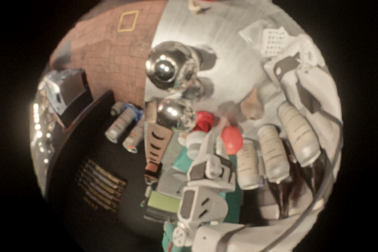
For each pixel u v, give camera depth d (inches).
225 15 2.40
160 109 4.53
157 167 22.77
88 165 33.58
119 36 21.50
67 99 27.98
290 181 7.19
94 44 19.91
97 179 32.76
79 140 31.40
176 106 4.19
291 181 6.99
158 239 27.31
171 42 2.19
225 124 10.19
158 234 29.50
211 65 5.99
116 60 32.88
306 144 2.69
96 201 25.53
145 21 17.50
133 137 44.40
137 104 56.66
